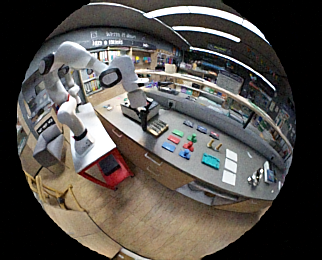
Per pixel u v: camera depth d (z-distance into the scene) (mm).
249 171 305
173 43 3697
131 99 428
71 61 154
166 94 910
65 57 120
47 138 709
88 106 1029
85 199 642
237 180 294
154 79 3826
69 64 160
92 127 690
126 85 347
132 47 2125
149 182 1068
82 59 195
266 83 1744
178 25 1341
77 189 712
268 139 376
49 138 754
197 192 833
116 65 271
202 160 435
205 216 570
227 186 288
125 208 722
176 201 840
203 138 583
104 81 287
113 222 500
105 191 859
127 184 1011
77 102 807
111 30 1210
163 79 4197
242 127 529
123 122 690
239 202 265
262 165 281
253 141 439
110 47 1588
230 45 1324
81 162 413
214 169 390
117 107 886
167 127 641
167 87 1175
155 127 574
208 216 554
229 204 369
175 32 1977
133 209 729
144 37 2285
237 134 553
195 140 560
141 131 620
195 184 550
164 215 681
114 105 923
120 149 1155
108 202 737
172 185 752
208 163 407
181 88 2528
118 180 869
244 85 3847
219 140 565
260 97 2210
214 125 683
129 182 1040
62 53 95
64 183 662
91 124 723
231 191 255
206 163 416
